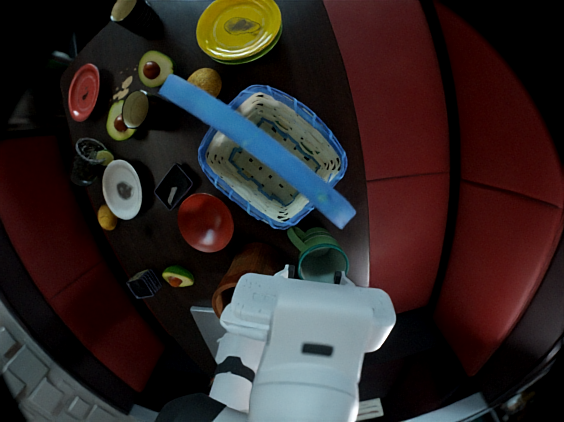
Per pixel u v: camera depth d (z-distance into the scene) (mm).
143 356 838
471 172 376
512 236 268
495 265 341
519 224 240
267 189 338
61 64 244
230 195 241
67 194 537
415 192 563
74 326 507
